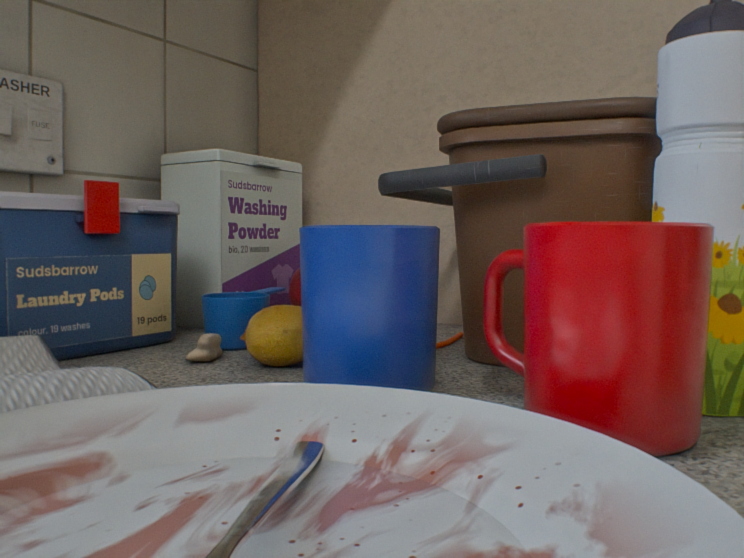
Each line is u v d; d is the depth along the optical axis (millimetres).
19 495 189
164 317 509
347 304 325
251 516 161
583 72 579
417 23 666
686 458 246
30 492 192
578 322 248
